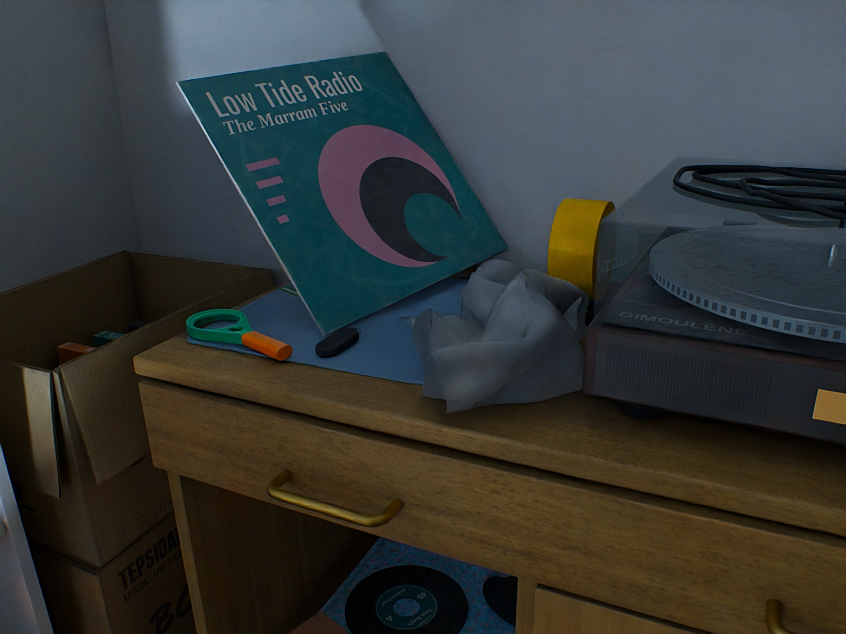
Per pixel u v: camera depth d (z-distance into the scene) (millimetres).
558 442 528
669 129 832
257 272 1109
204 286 1167
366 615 987
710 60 788
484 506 553
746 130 796
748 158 805
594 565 527
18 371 781
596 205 770
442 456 556
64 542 870
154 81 1140
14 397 792
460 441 551
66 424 785
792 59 753
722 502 474
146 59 1133
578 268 759
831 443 473
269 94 807
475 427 551
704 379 499
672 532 489
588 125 871
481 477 545
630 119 847
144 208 1242
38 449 791
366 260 787
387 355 677
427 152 915
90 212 1170
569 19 839
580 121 873
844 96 743
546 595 555
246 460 655
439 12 904
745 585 478
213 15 1051
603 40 830
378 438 583
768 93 774
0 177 1017
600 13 822
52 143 1087
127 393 844
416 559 1099
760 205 537
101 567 857
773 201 532
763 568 469
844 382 455
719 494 473
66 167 1116
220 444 663
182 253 1238
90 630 905
